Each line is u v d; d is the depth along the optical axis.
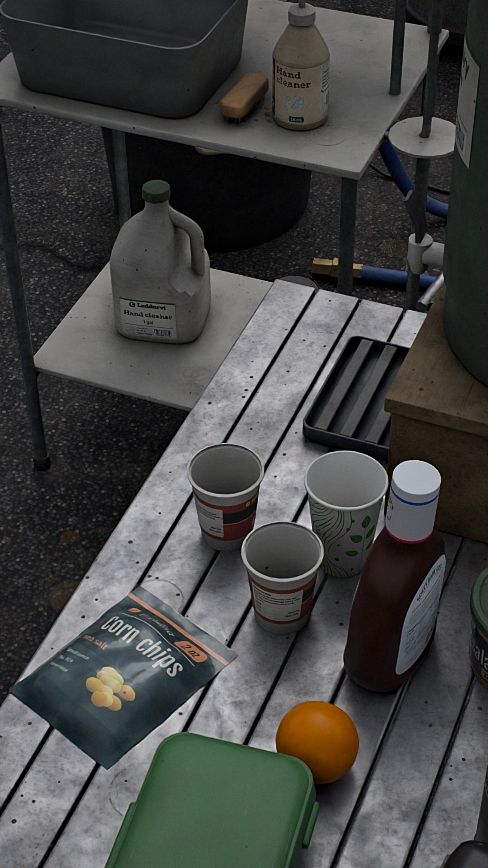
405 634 1.281
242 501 1.422
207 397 1.647
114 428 2.649
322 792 1.268
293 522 1.380
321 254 3.032
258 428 1.609
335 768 1.234
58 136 3.380
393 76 2.030
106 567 1.461
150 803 1.175
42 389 2.730
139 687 1.319
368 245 3.053
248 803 1.174
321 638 1.392
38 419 2.496
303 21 1.893
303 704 1.260
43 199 3.191
